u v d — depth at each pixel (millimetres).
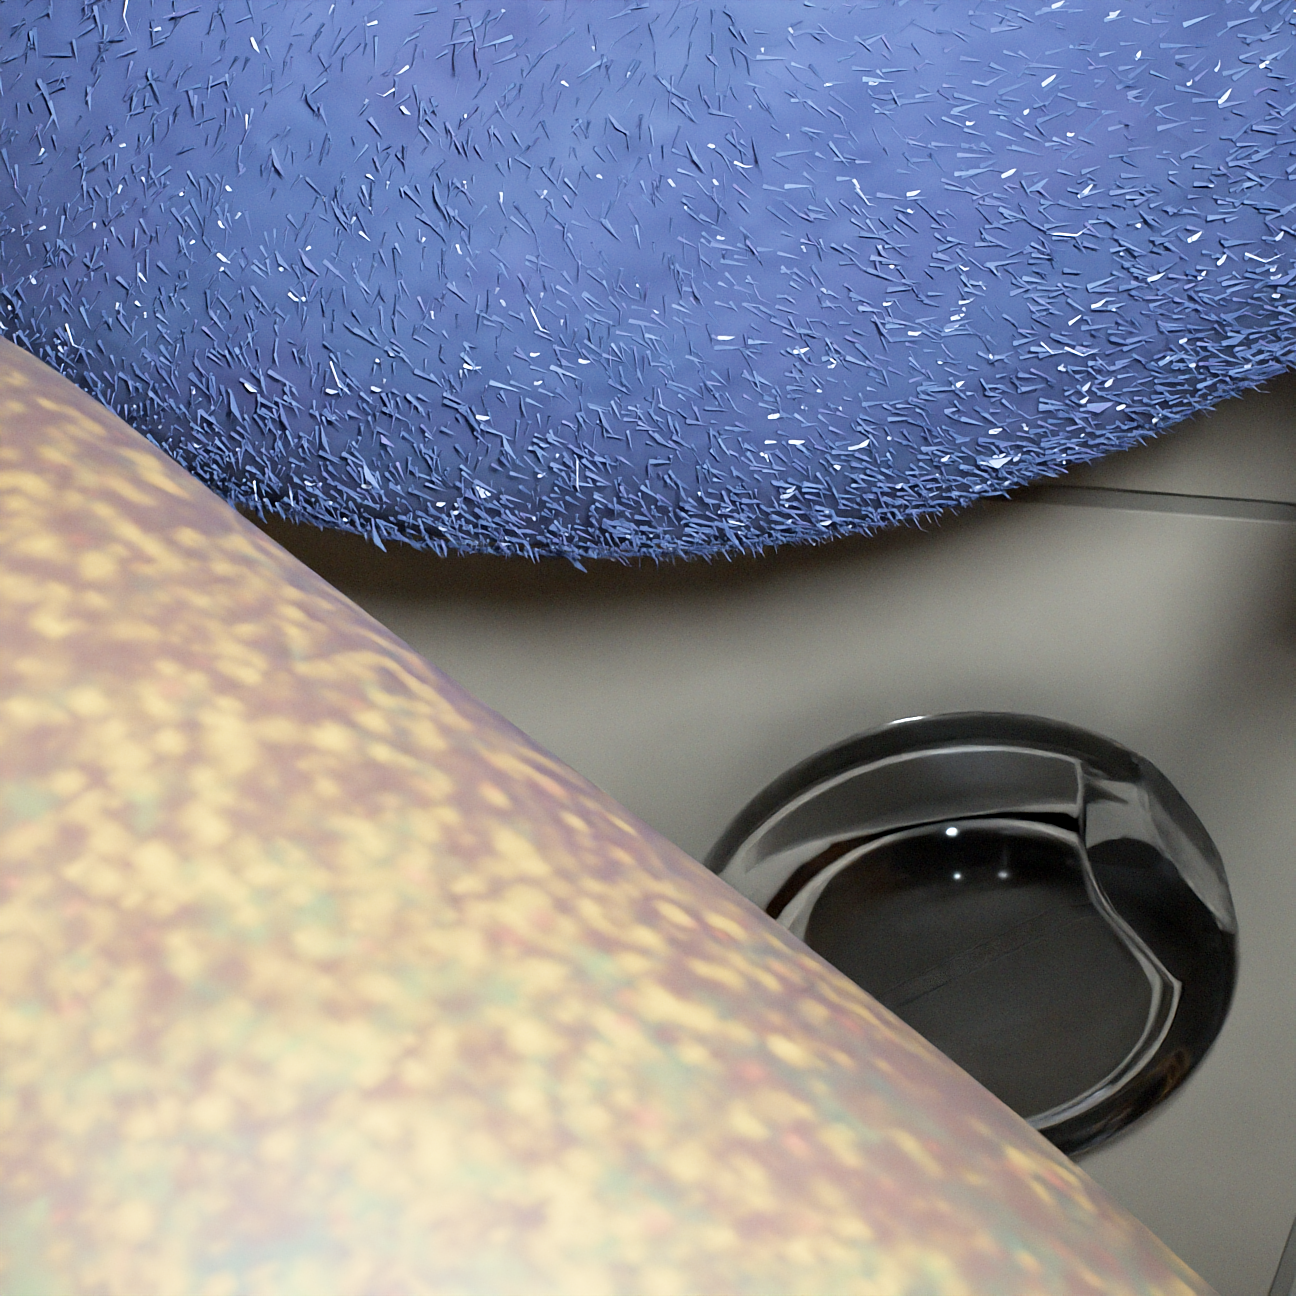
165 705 102
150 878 97
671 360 229
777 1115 96
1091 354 237
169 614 106
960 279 224
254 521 446
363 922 97
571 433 239
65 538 107
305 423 245
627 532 261
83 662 103
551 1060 95
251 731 102
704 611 455
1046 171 216
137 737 101
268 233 224
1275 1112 527
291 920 96
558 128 212
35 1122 91
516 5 205
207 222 225
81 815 98
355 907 97
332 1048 93
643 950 101
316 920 97
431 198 219
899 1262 93
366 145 215
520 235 220
